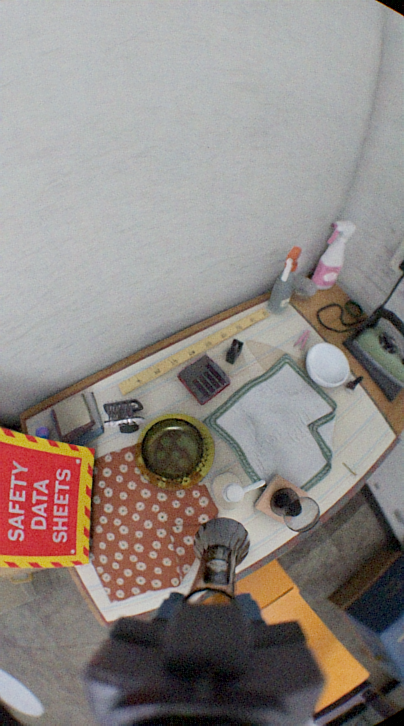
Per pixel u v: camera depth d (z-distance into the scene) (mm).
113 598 325
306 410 513
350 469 432
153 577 354
